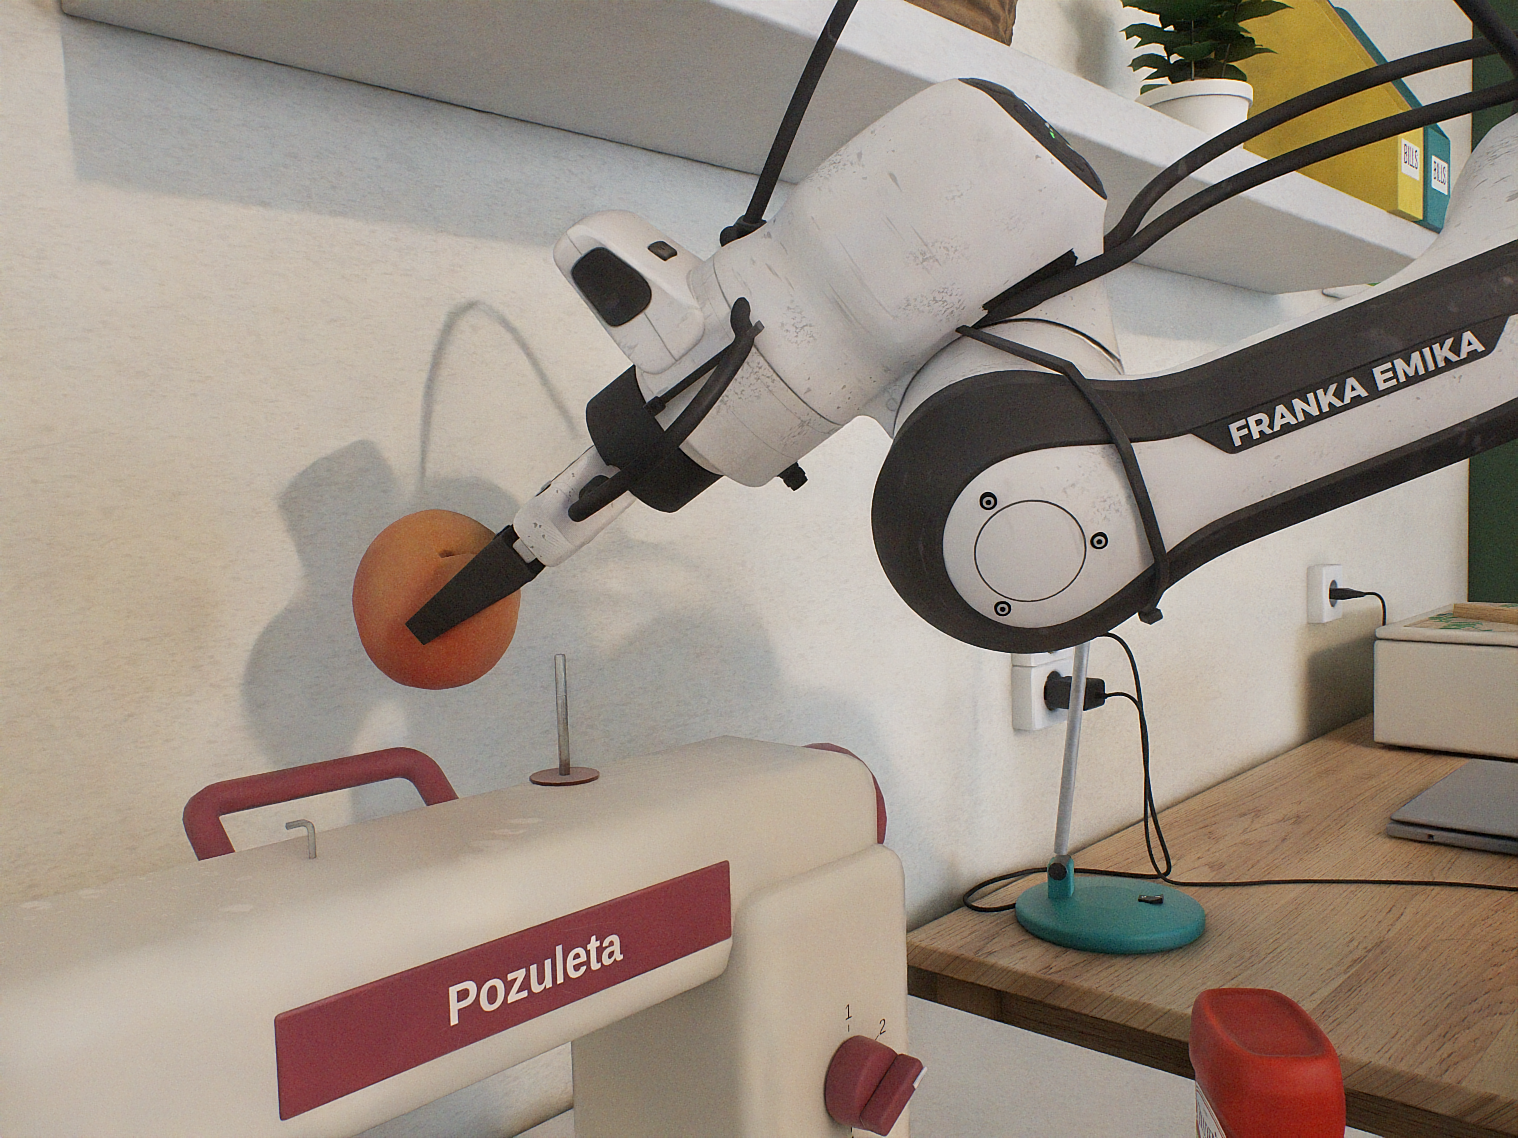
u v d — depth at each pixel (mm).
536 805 472
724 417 501
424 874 395
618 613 864
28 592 595
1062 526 411
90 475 613
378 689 731
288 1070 348
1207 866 1245
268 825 684
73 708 610
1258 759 1710
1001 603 424
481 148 774
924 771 1135
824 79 729
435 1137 767
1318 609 1820
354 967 363
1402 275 414
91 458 614
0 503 585
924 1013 947
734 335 490
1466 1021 884
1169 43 1258
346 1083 361
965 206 458
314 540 700
